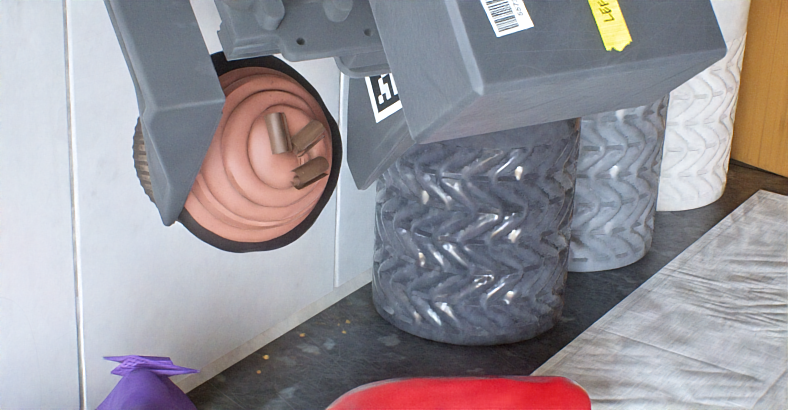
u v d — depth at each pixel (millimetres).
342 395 762
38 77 655
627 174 935
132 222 732
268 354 838
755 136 1127
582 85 323
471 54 306
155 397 577
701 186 1051
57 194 683
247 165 467
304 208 485
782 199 1076
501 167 814
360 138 494
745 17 1025
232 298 818
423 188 831
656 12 330
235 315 825
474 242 831
